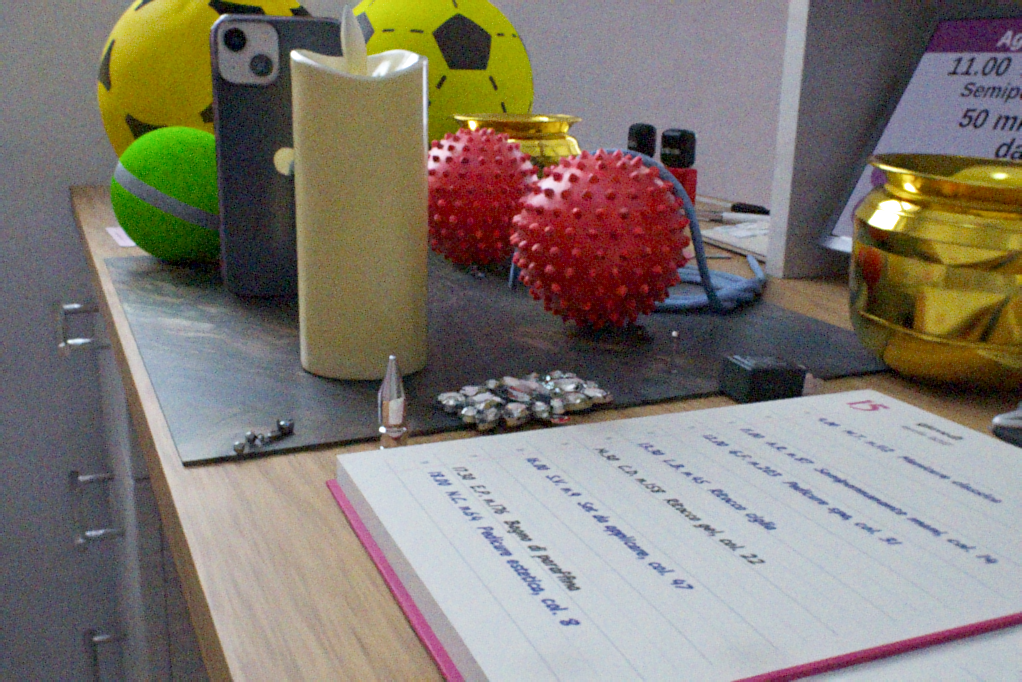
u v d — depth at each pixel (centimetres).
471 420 36.9
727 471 30.9
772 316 54.6
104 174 109.1
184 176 60.6
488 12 90.6
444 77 86.8
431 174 62.3
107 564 119.6
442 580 23.9
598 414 39.3
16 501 113.6
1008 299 39.4
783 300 59.4
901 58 65.0
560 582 23.9
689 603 23.1
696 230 50.4
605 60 130.3
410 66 39.8
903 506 28.6
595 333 50.3
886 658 21.3
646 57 132.6
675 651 21.2
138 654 83.0
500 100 89.6
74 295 110.8
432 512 27.6
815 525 27.3
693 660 21.0
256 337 48.2
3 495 112.9
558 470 30.8
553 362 45.2
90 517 117.5
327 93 39.0
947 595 23.8
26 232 107.3
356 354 41.6
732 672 20.6
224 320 51.2
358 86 38.8
